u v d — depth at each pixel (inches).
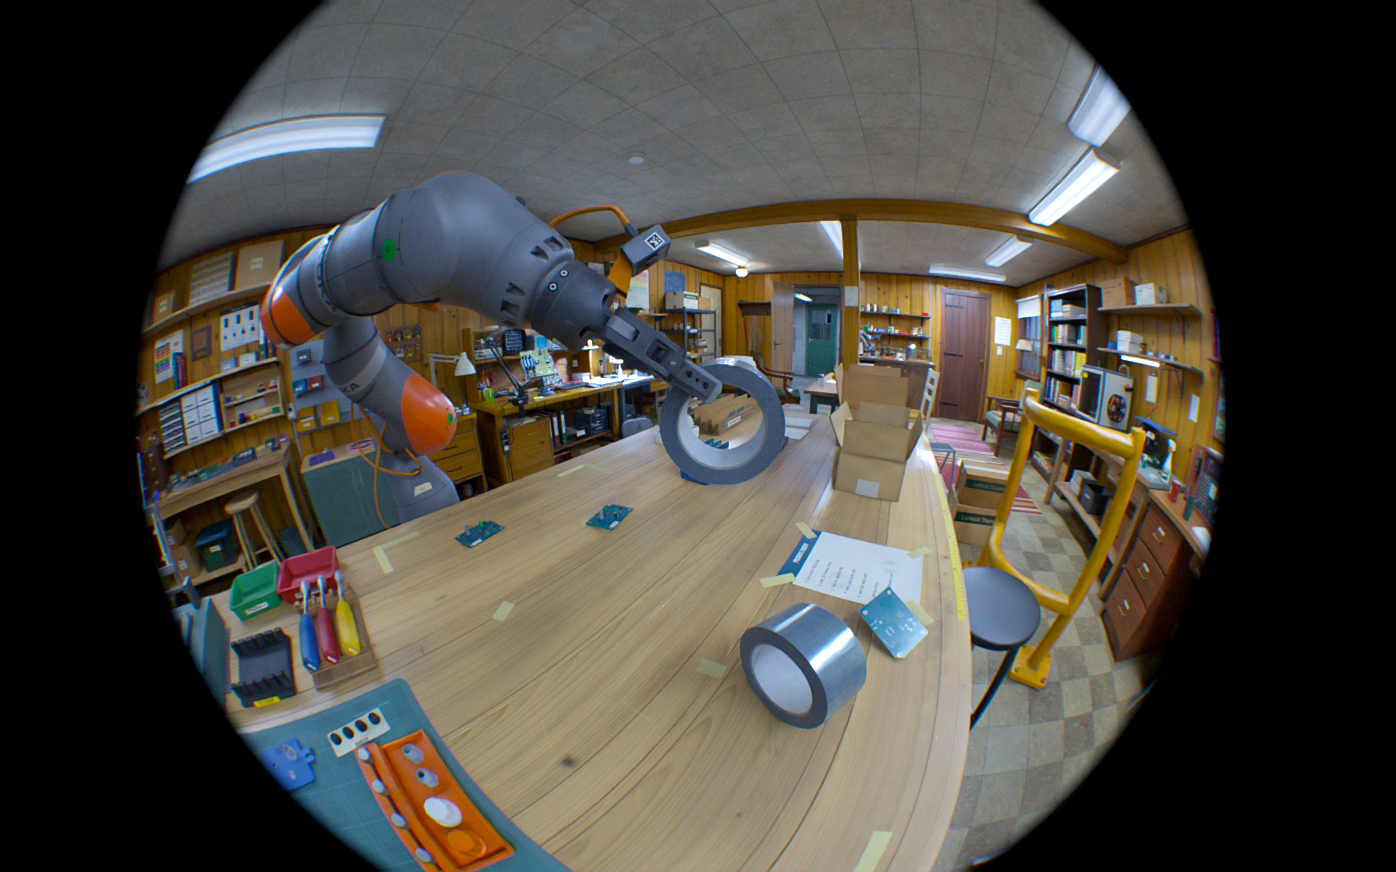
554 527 22.02
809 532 20.89
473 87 28.27
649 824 4.63
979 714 16.21
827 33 20.92
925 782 3.97
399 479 23.87
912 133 39.34
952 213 63.84
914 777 4.41
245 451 30.76
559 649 12.01
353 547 15.54
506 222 9.05
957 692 7.14
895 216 76.31
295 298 8.58
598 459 34.85
